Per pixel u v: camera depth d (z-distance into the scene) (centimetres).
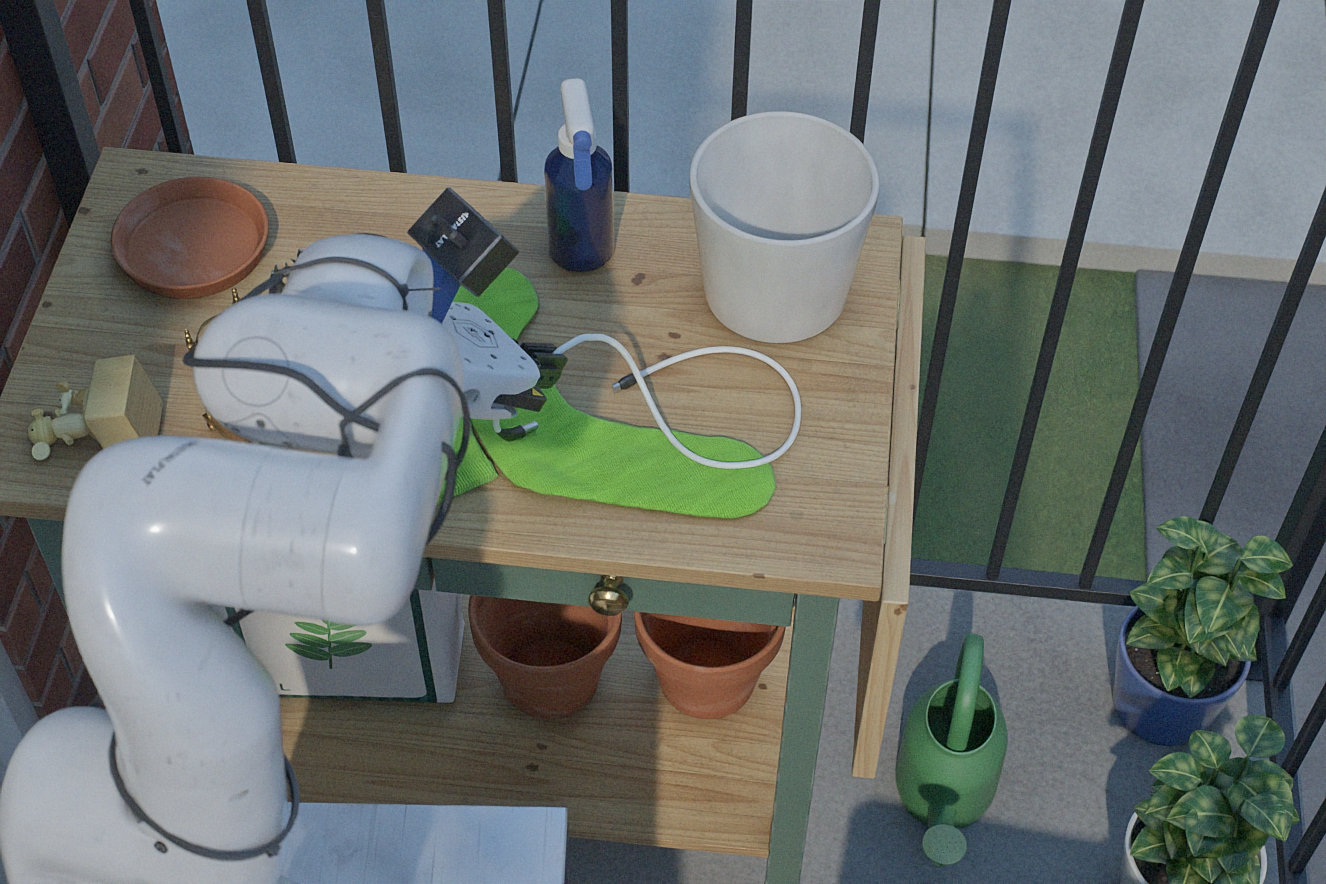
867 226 166.7
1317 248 188.2
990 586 237.7
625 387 171.2
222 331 107.0
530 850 150.5
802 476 166.1
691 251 181.7
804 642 172.7
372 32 179.9
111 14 213.3
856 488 165.4
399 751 212.0
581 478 164.5
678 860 226.4
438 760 211.4
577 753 212.1
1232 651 217.0
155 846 105.3
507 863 149.8
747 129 172.3
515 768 210.9
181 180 183.4
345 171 187.5
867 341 175.3
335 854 150.1
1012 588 237.6
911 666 242.5
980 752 220.6
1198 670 224.4
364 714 214.7
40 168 198.6
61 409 165.4
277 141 192.3
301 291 122.9
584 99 166.6
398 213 184.3
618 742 212.9
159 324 175.6
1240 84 173.5
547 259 180.9
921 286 182.5
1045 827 229.4
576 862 226.1
